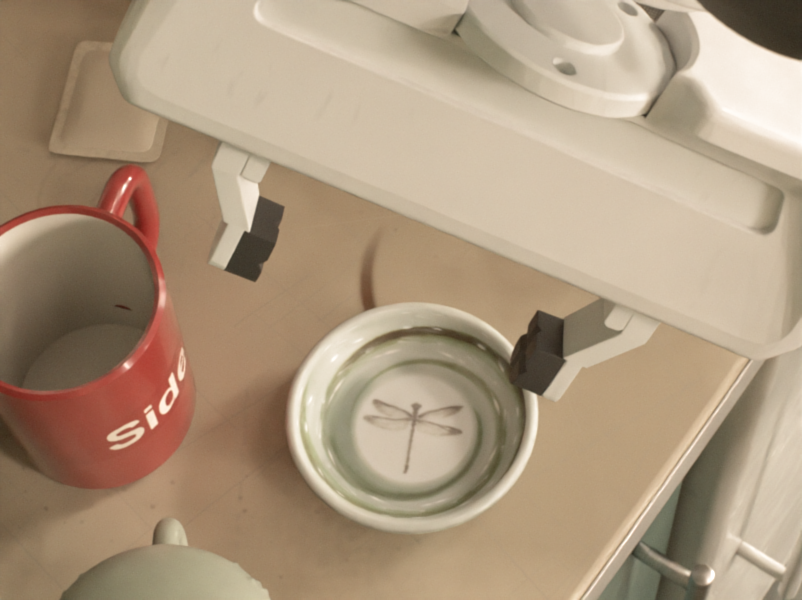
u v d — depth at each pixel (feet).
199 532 2.355
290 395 2.355
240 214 1.640
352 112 1.529
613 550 2.325
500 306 2.485
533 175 1.553
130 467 2.336
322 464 2.340
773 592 5.259
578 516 2.341
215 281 2.524
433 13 1.464
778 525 4.251
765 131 1.472
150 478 2.393
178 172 2.609
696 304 1.621
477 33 1.455
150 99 1.538
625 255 1.596
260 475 2.388
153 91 1.532
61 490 2.391
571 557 2.316
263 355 2.468
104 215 2.225
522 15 1.487
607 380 2.427
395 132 1.538
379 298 2.500
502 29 1.459
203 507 2.371
